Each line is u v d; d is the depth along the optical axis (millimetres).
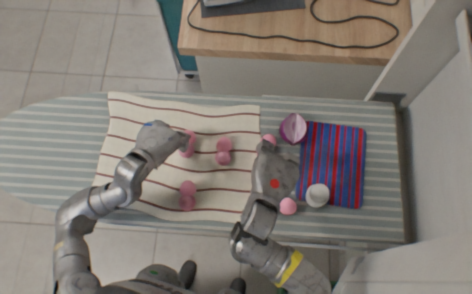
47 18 2205
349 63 1076
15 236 1800
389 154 957
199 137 976
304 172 941
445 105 855
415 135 1003
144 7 2225
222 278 1731
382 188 929
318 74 1143
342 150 959
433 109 911
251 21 1086
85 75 2080
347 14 1091
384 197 922
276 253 646
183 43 1063
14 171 951
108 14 2211
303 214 910
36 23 2194
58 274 688
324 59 1065
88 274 693
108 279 1734
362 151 957
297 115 947
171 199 924
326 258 1756
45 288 1723
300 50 1053
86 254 740
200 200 922
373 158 954
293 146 966
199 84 2056
